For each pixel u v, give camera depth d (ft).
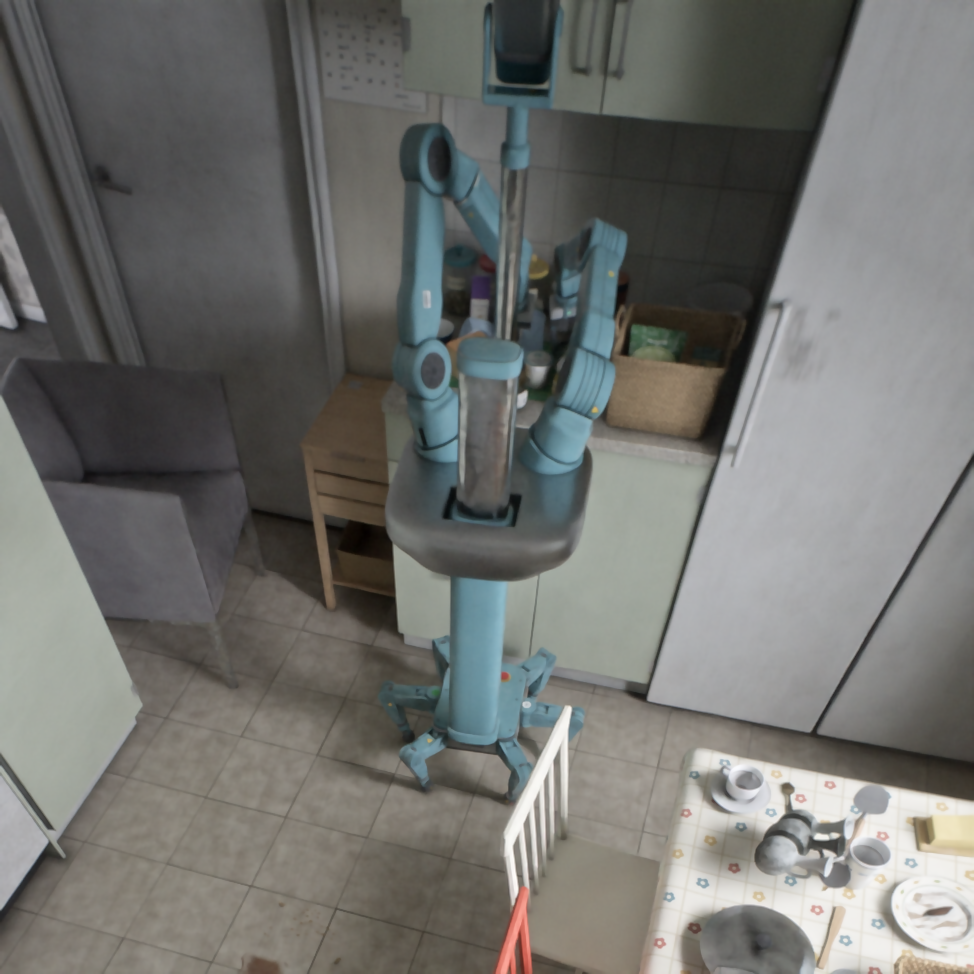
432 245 5.910
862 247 6.054
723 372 6.998
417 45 6.621
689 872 5.762
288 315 9.591
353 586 10.514
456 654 7.571
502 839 5.431
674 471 7.629
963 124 5.517
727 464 7.397
